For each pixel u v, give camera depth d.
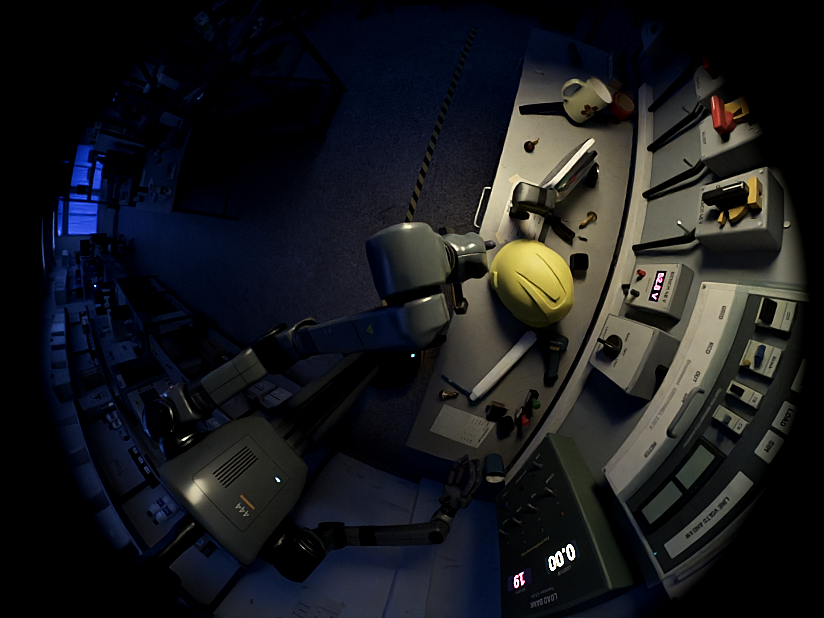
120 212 3.119
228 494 0.262
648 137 0.316
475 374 0.676
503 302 0.576
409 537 0.481
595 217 0.483
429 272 0.207
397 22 1.032
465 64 1.080
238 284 1.925
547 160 0.501
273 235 1.709
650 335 0.267
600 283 0.539
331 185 1.509
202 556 0.511
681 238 0.240
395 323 0.223
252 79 0.625
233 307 2.009
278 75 0.817
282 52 0.683
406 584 0.800
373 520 1.334
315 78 1.312
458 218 1.383
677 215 0.269
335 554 0.962
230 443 0.347
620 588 0.092
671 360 0.250
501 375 0.617
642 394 0.274
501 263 0.517
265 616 0.379
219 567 0.515
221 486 0.262
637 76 0.297
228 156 1.452
